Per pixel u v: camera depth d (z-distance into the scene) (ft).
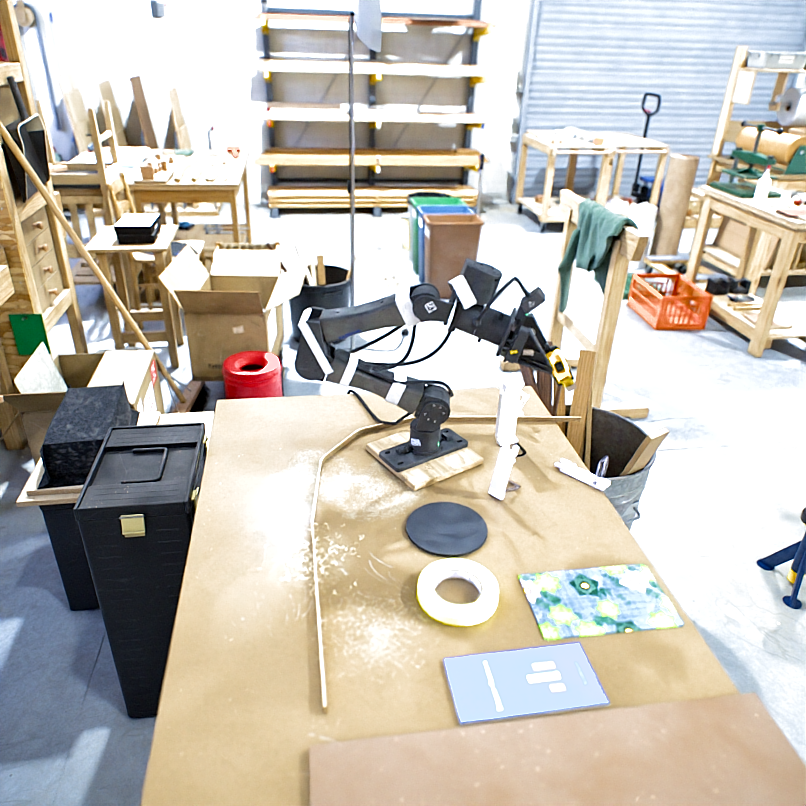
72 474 6.434
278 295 10.652
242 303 9.965
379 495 4.306
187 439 5.812
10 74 8.824
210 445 4.760
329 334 4.180
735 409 11.580
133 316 12.798
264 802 2.581
